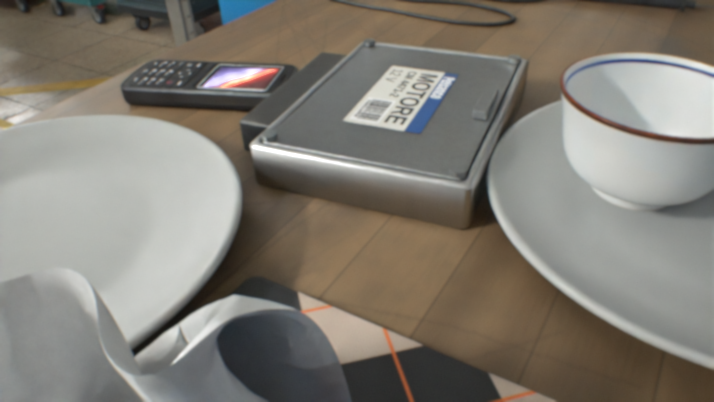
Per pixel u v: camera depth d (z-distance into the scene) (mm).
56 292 144
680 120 286
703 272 233
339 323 224
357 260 261
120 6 3128
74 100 416
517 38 474
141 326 208
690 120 282
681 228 257
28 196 301
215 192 283
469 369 204
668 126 290
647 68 286
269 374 171
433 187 266
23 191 306
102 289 241
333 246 269
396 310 235
